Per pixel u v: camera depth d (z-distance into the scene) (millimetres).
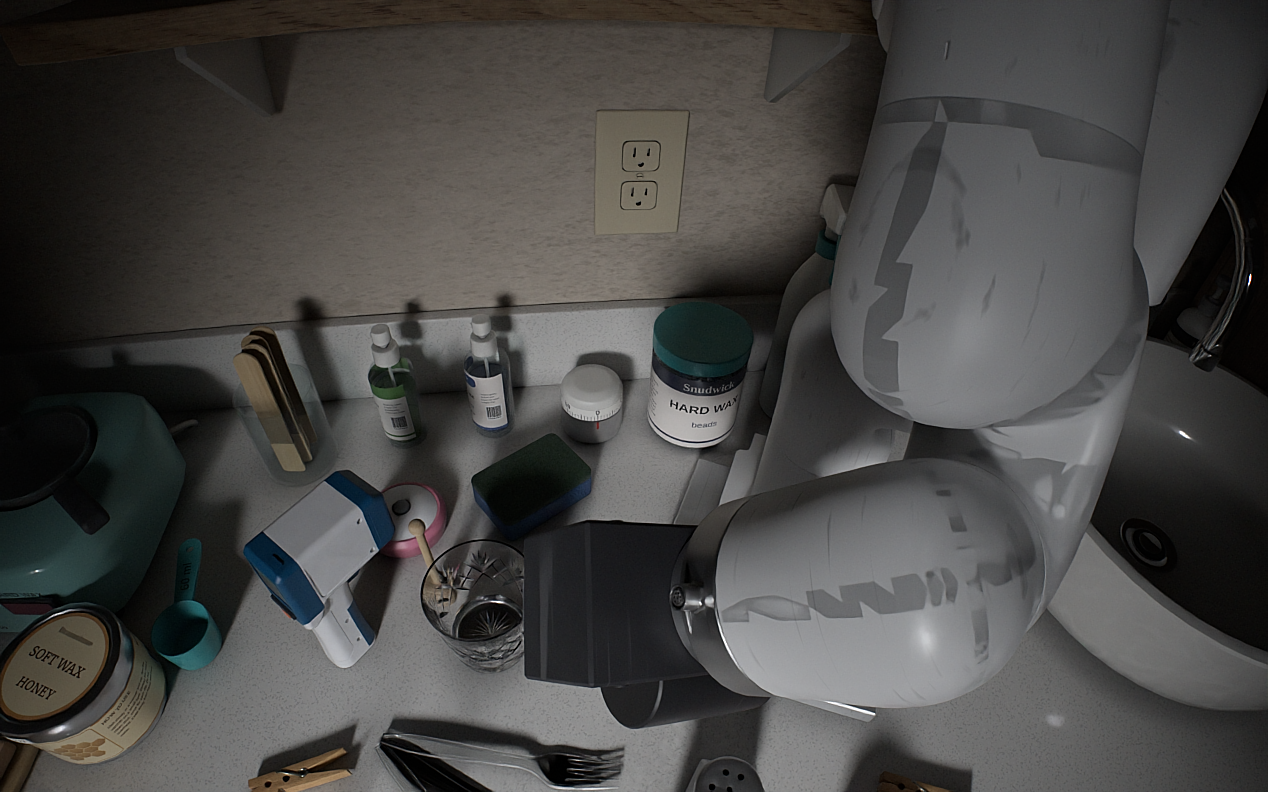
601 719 454
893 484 178
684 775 428
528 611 263
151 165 479
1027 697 476
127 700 379
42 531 408
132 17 288
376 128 506
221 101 460
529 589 265
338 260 582
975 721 462
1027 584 175
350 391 668
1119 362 173
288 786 384
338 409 664
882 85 178
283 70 457
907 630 161
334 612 423
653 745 443
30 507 422
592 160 563
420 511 548
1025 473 213
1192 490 620
